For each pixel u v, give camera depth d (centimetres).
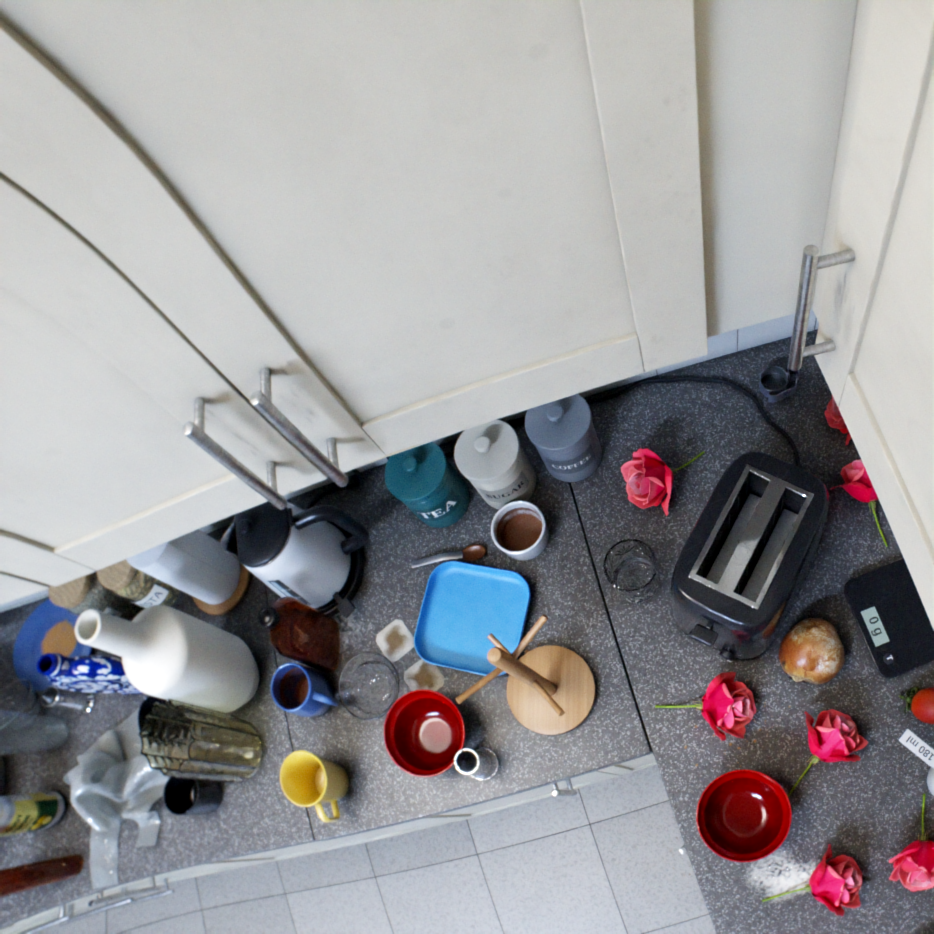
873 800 110.9
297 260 45.7
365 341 56.3
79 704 110.6
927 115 38.9
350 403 62.6
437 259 51.5
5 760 109.2
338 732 113.8
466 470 115.1
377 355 58.4
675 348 72.4
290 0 29.3
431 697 111.4
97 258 36.6
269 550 101.7
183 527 67.4
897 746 113.8
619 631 120.4
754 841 107.2
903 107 40.0
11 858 103.4
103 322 40.8
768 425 133.0
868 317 59.3
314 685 109.0
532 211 50.7
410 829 171.7
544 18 36.5
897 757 113.2
